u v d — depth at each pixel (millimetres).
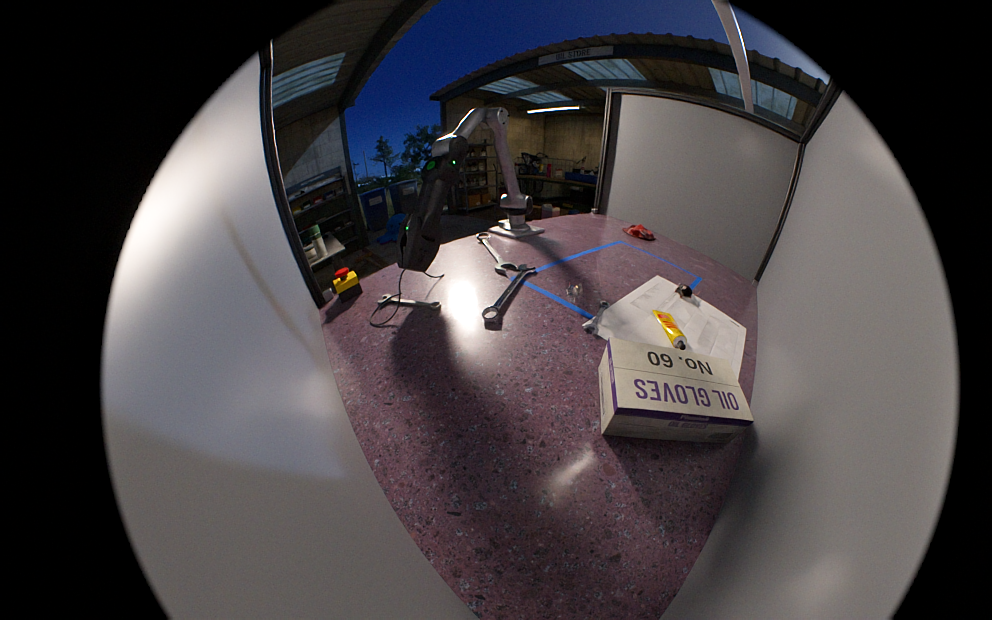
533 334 427
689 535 216
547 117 3889
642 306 508
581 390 351
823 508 71
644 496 252
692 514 232
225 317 66
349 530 114
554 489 261
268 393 104
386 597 90
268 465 72
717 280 701
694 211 814
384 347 402
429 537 218
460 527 229
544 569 204
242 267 96
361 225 3169
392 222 3328
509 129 3740
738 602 91
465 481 263
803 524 84
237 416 61
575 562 209
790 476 134
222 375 56
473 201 4411
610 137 814
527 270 571
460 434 301
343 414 287
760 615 61
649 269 662
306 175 1774
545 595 186
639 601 175
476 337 419
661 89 1253
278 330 163
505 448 292
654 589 181
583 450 292
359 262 2949
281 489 73
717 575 142
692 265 760
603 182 1036
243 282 97
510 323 446
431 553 207
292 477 89
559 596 185
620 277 599
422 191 388
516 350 400
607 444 297
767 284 568
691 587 162
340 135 1687
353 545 105
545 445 296
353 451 236
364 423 302
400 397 334
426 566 184
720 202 687
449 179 405
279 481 75
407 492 248
